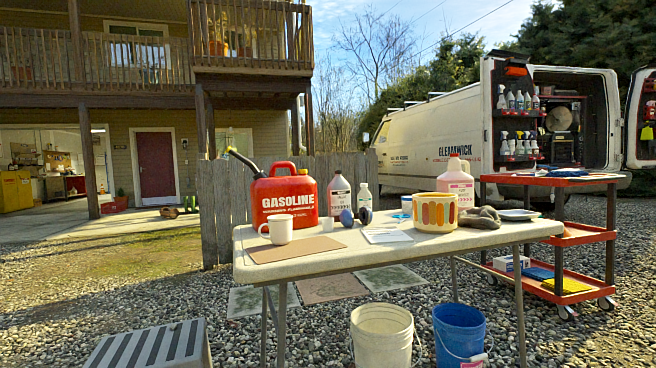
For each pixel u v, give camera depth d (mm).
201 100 5159
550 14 7434
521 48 8510
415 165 5714
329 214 1360
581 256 2891
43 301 2368
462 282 2412
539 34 7775
